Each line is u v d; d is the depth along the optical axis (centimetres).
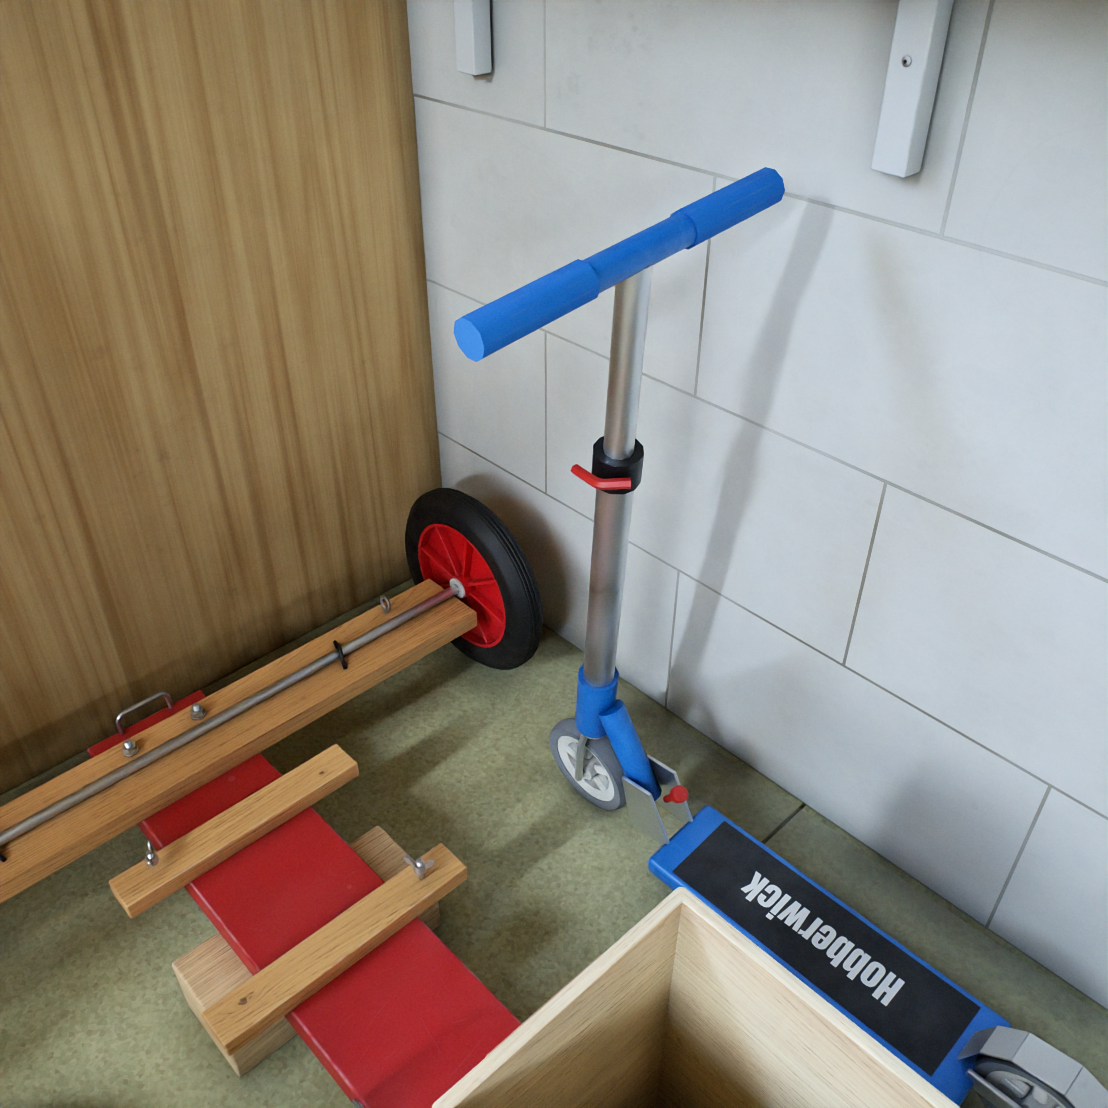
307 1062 93.8
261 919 93.7
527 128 106.0
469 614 126.0
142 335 107.3
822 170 83.1
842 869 111.3
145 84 96.2
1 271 94.6
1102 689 83.9
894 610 96.9
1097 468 76.5
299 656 119.7
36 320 98.9
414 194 123.6
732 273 94.4
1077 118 67.4
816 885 101.9
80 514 111.3
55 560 111.6
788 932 98.2
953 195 76.0
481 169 114.0
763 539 105.9
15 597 110.1
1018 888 99.7
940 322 81.1
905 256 81.0
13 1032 95.7
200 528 123.2
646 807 106.0
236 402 119.0
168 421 113.9
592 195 103.3
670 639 124.6
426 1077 81.9
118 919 105.9
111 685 124.0
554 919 106.3
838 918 98.9
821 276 87.5
